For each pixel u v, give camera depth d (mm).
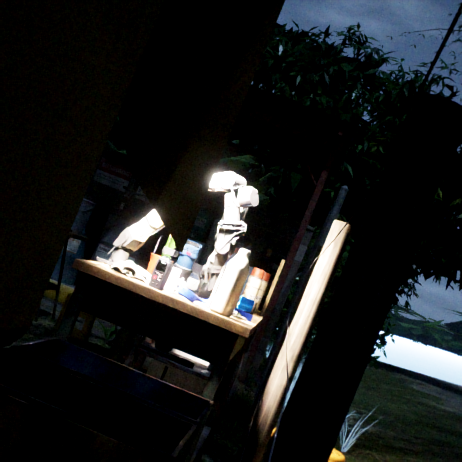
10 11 294
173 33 1018
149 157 1011
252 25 1013
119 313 3192
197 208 1004
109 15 395
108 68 424
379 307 1314
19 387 2470
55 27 338
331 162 9494
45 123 369
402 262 1321
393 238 1311
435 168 1320
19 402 1924
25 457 1916
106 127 461
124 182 11566
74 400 2459
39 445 1916
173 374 5373
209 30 1016
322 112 9315
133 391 2991
